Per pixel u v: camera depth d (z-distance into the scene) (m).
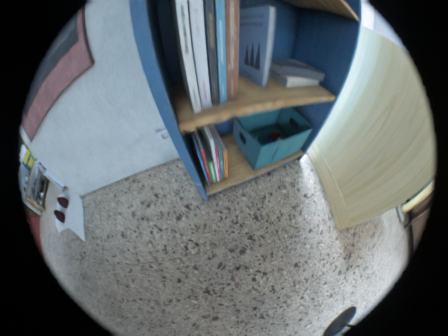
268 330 0.162
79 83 0.177
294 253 0.412
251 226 0.503
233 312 0.260
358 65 0.218
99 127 0.353
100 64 0.194
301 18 0.249
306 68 0.308
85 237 0.357
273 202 0.562
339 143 0.453
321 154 0.594
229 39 0.157
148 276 0.338
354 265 0.275
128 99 0.354
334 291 0.223
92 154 0.408
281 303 0.266
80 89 0.196
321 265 0.347
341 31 0.152
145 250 0.416
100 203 0.521
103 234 0.413
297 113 0.562
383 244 0.246
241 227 0.502
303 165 0.676
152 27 0.094
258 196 0.584
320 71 0.324
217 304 0.289
